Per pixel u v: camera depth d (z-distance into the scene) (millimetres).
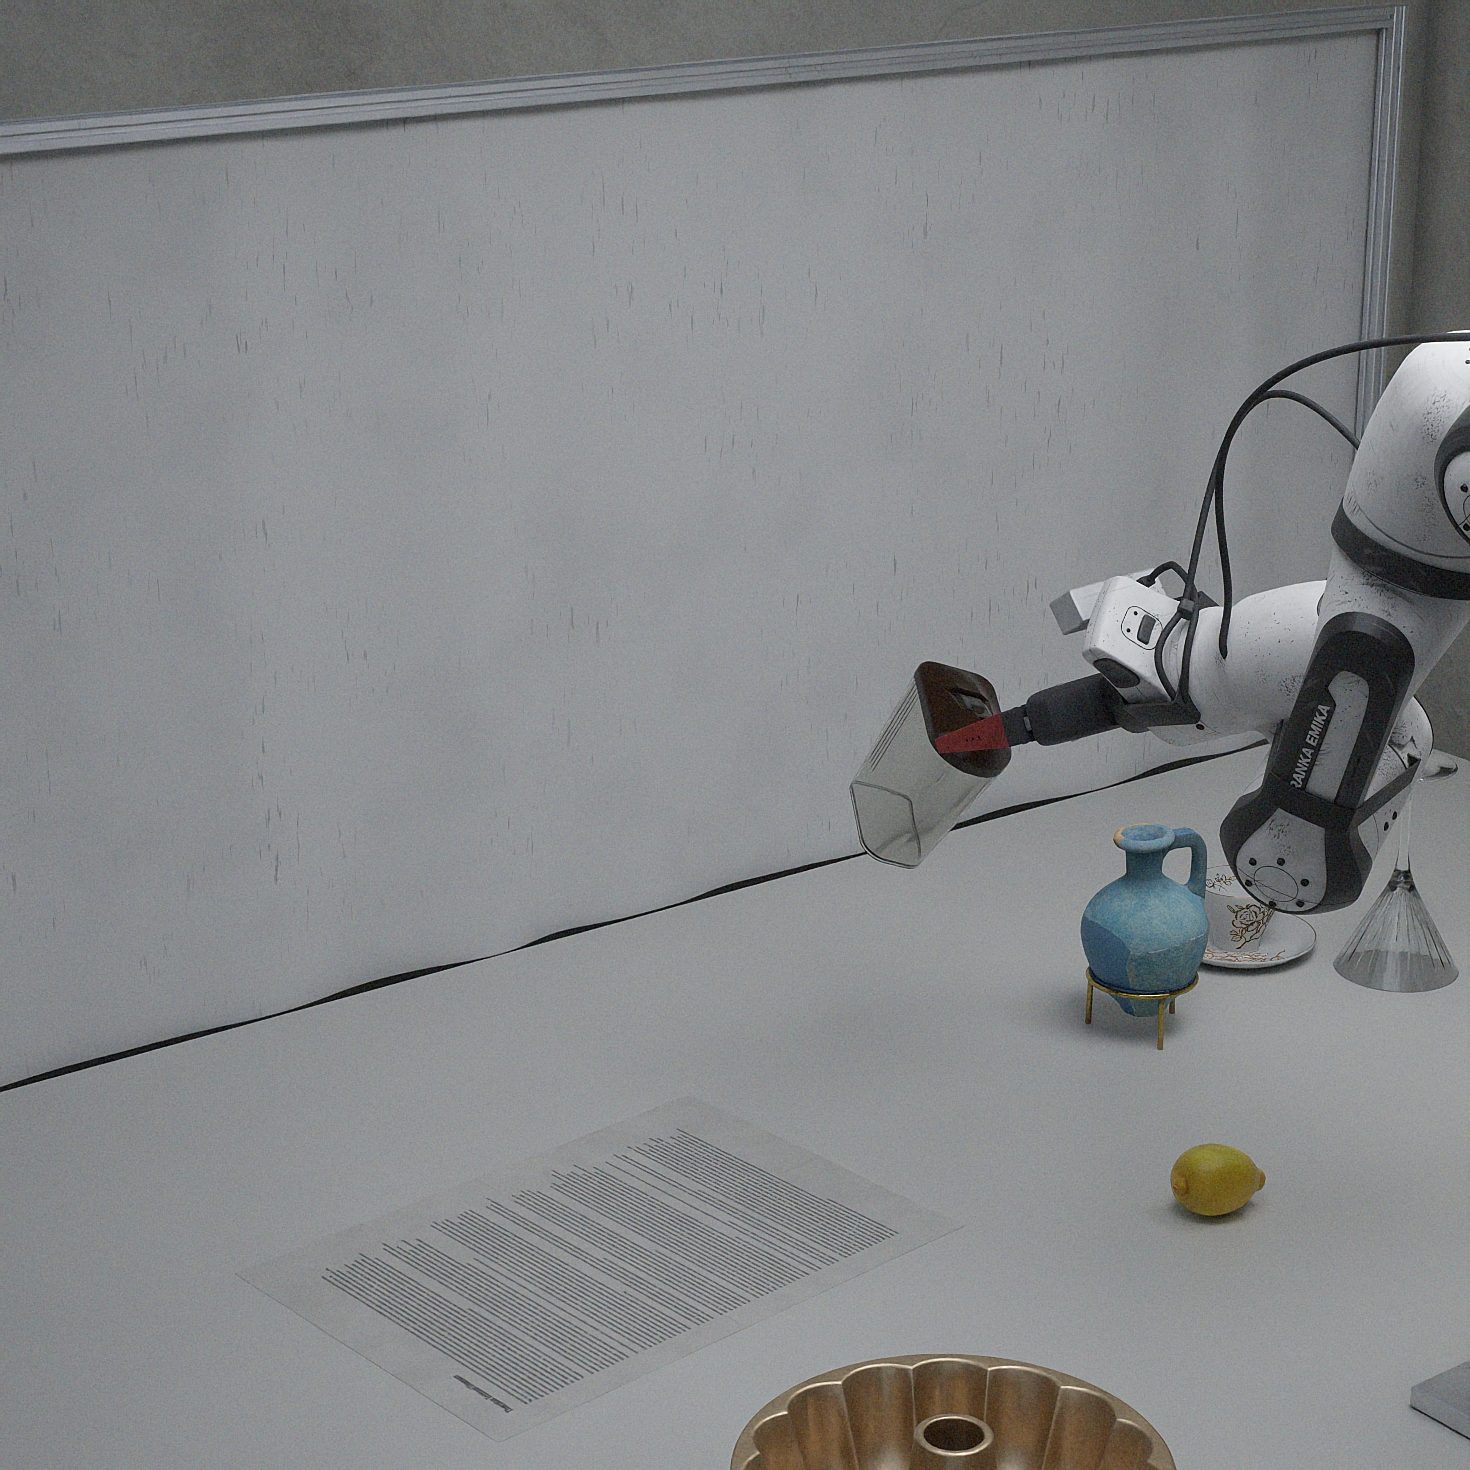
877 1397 1830
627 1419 1909
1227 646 1988
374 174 2376
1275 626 1960
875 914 2712
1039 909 2720
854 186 2655
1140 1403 1923
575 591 2591
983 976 2577
